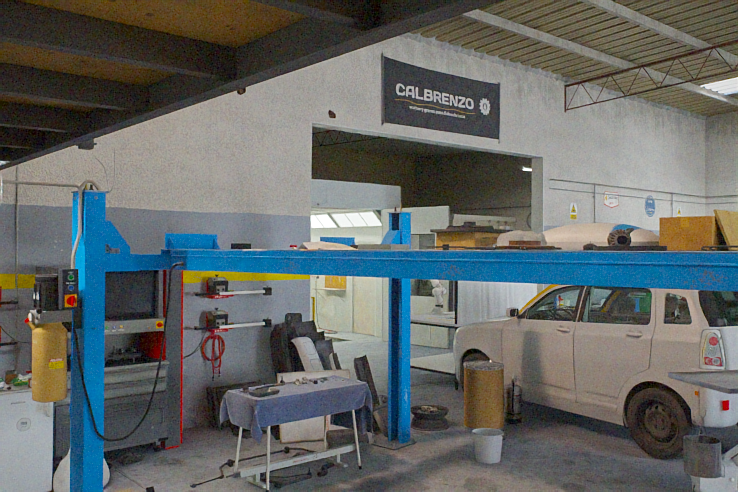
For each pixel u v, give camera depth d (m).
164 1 1.586
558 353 7.126
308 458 5.777
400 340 6.596
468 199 20.142
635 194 13.092
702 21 9.160
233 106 7.540
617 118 12.696
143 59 1.773
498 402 7.122
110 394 5.982
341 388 5.739
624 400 6.472
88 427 4.260
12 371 5.417
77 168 6.467
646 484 5.493
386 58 8.968
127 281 6.238
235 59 1.946
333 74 8.437
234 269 4.273
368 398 5.886
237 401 5.397
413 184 21.823
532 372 7.459
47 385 4.078
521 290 10.009
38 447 5.155
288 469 5.836
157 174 6.973
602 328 6.710
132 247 6.800
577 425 7.329
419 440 6.734
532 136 11.022
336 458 5.978
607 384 6.641
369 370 7.159
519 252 2.988
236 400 5.409
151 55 1.787
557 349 7.139
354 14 1.438
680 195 14.272
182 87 2.212
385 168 21.060
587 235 4.632
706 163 15.002
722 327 5.867
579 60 10.675
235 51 1.946
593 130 12.172
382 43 8.961
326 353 7.828
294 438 6.633
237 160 7.567
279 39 1.788
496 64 10.456
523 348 7.551
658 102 13.547
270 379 7.817
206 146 7.327
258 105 7.745
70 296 4.105
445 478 5.621
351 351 12.556
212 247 5.128
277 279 7.889
